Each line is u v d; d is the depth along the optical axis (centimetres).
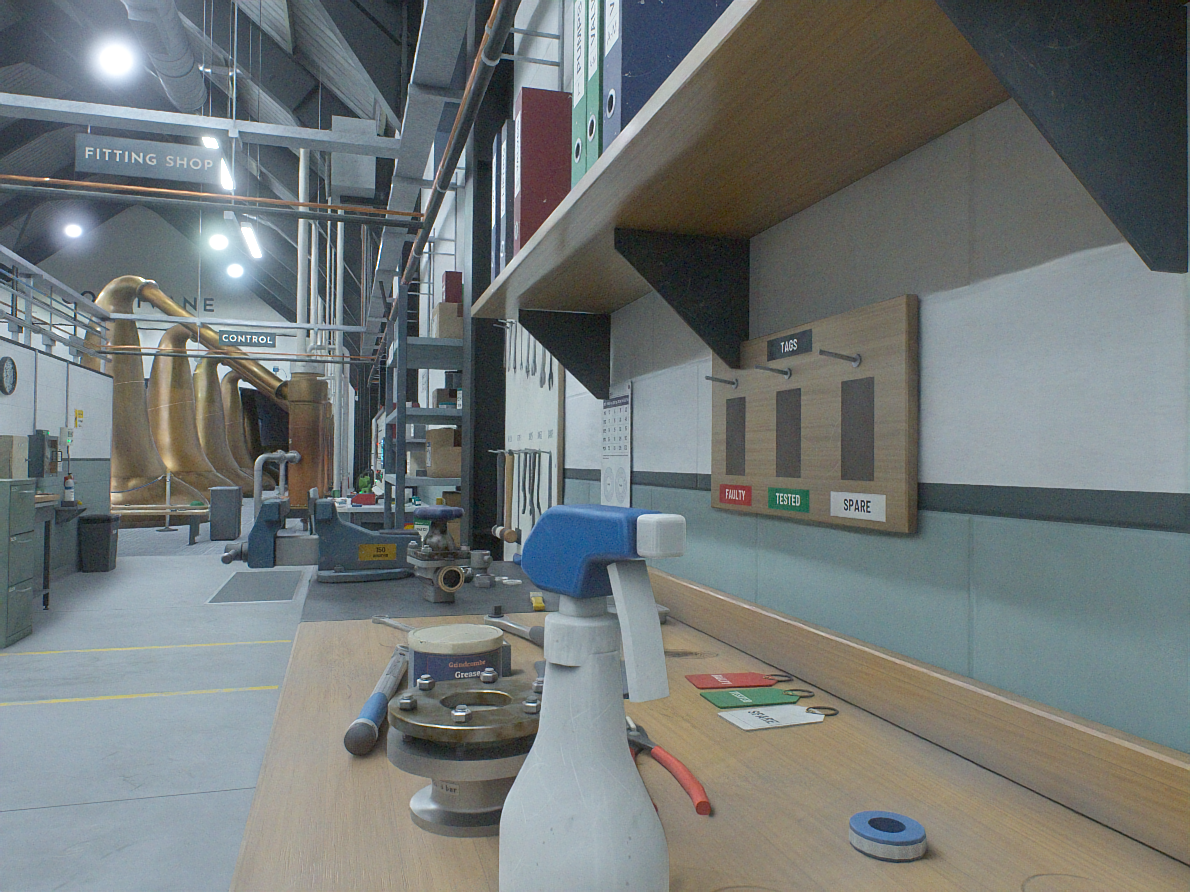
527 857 35.5
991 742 74.8
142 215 3193.8
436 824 61.4
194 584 774.6
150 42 755.1
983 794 69.9
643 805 35.2
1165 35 61.9
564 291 170.9
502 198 171.8
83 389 858.2
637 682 33.2
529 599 165.8
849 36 67.8
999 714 73.9
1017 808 67.1
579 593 35.9
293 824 62.8
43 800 285.7
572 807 34.6
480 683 70.9
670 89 79.8
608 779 34.9
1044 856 58.9
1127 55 60.9
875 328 96.1
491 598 166.5
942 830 62.9
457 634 88.8
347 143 418.5
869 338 97.2
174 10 751.7
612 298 177.8
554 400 240.3
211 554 1015.6
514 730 60.2
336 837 60.7
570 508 36.5
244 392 3585.7
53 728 361.3
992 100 79.4
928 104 80.5
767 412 120.3
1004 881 55.3
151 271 3199.6
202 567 894.8
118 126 399.9
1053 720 68.3
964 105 80.6
